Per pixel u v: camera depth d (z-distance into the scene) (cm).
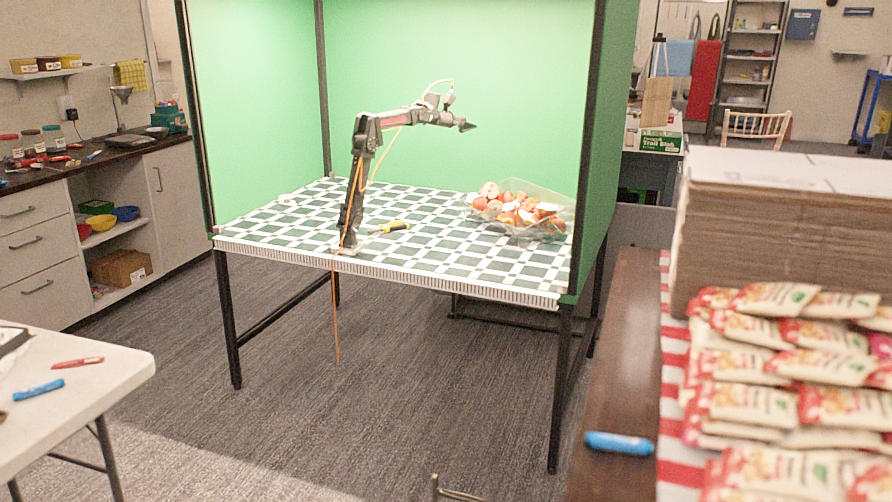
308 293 306.9
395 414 251.5
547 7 249.4
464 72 270.8
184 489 212.5
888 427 85.2
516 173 278.2
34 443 124.0
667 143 301.6
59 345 157.2
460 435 240.0
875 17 675.8
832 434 89.3
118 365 149.2
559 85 258.3
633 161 309.7
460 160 285.7
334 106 299.6
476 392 266.0
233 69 239.5
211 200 234.9
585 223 183.5
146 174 329.7
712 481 89.3
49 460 224.7
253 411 252.2
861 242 118.8
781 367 97.8
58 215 283.5
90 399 136.8
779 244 123.3
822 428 91.0
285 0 262.9
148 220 338.0
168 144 339.1
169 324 316.7
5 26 291.9
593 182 185.8
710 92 687.6
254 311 330.6
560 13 248.5
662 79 351.4
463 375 277.7
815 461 82.4
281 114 271.9
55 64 301.0
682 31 740.1
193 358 287.8
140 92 372.6
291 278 368.9
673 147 301.5
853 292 122.4
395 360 288.3
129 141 325.2
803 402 93.6
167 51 629.0
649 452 94.7
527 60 259.4
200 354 291.1
